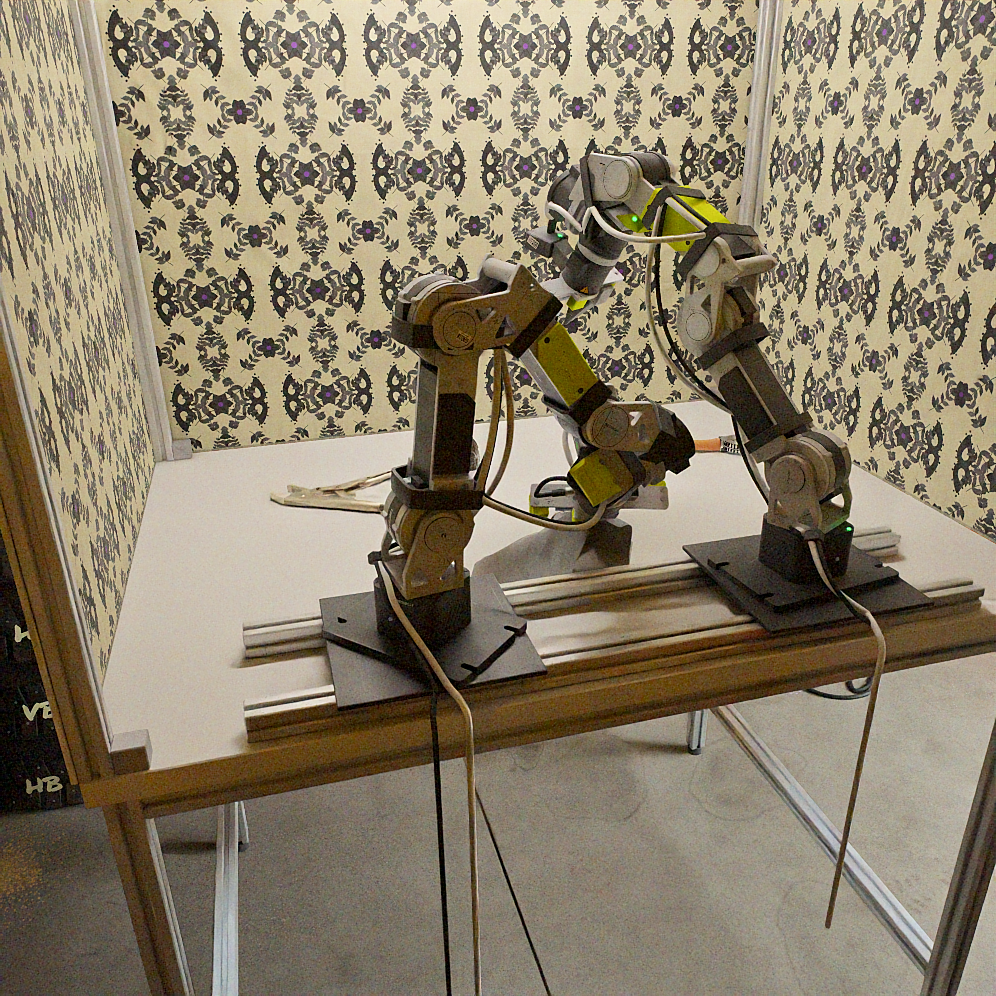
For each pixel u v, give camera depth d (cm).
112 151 127.6
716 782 199.6
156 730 82.6
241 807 178.2
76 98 116.1
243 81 131.2
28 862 180.8
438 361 77.4
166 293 140.0
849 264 137.4
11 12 86.5
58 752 186.8
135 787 77.7
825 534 96.1
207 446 151.5
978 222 112.0
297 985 154.3
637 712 92.1
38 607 68.8
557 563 108.5
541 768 204.7
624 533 111.8
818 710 223.1
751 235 96.9
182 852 182.7
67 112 108.7
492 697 86.1
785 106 148.4
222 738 81.4
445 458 80.9
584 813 191.3
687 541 117.5
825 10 135.6
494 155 145.3
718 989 152.5
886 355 131.7
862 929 163.3
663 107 149.8
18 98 85.0
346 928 165.0
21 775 186.7
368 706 80.6
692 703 93.5
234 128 133.3
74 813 193.4
